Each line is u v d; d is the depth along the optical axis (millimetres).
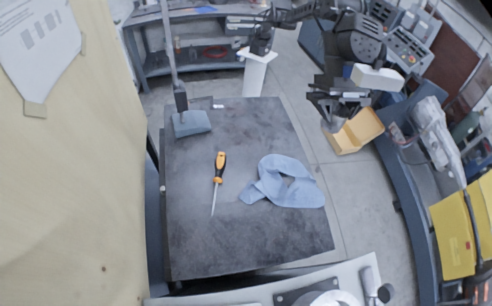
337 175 1604
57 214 211
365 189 1556
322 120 343
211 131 628
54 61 179
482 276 397
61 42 181
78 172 273
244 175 566
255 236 500
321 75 269
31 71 138
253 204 533
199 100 539
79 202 270
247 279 956
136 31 1715
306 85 2101
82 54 254
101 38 315
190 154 592
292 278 477
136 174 585
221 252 484
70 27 190
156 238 1166
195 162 581
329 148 1718
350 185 1568
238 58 1861
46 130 191
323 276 475
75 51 226
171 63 393
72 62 228
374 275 466
